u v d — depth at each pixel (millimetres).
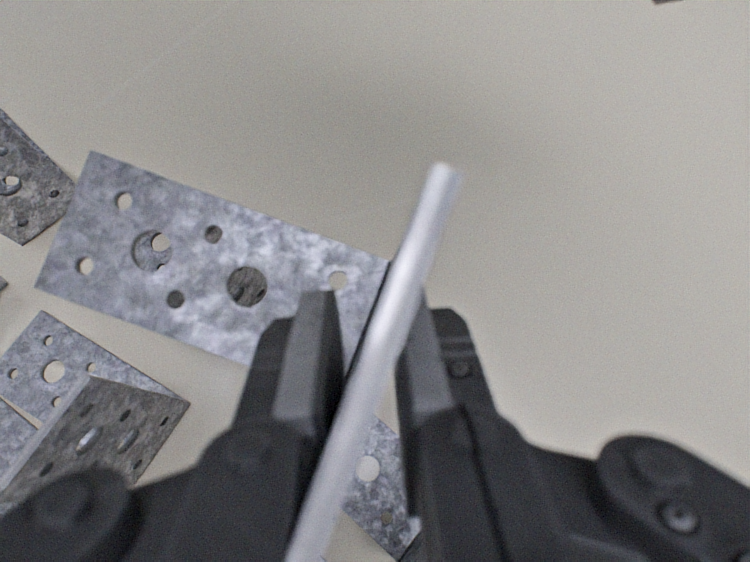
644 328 248
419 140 281
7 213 236
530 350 244
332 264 134
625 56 301
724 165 278
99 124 282
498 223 265
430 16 309
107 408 166
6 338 243
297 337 81
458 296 252
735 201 271
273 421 63
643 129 285
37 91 288
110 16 306
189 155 276
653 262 259
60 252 133
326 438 67
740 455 230
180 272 133
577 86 294
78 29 302
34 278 253
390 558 215
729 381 240
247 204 267
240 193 269
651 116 287
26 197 237
